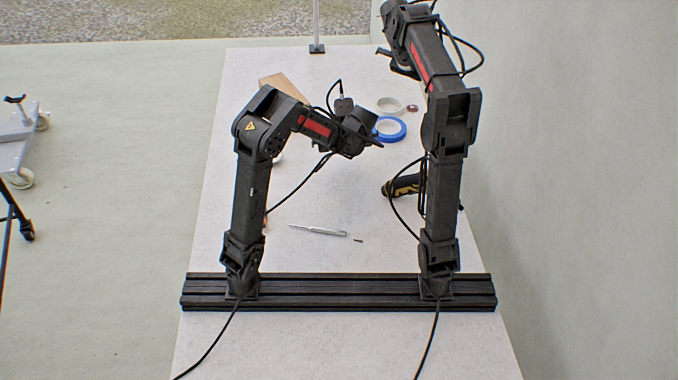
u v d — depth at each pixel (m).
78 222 2.313
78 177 2.533
